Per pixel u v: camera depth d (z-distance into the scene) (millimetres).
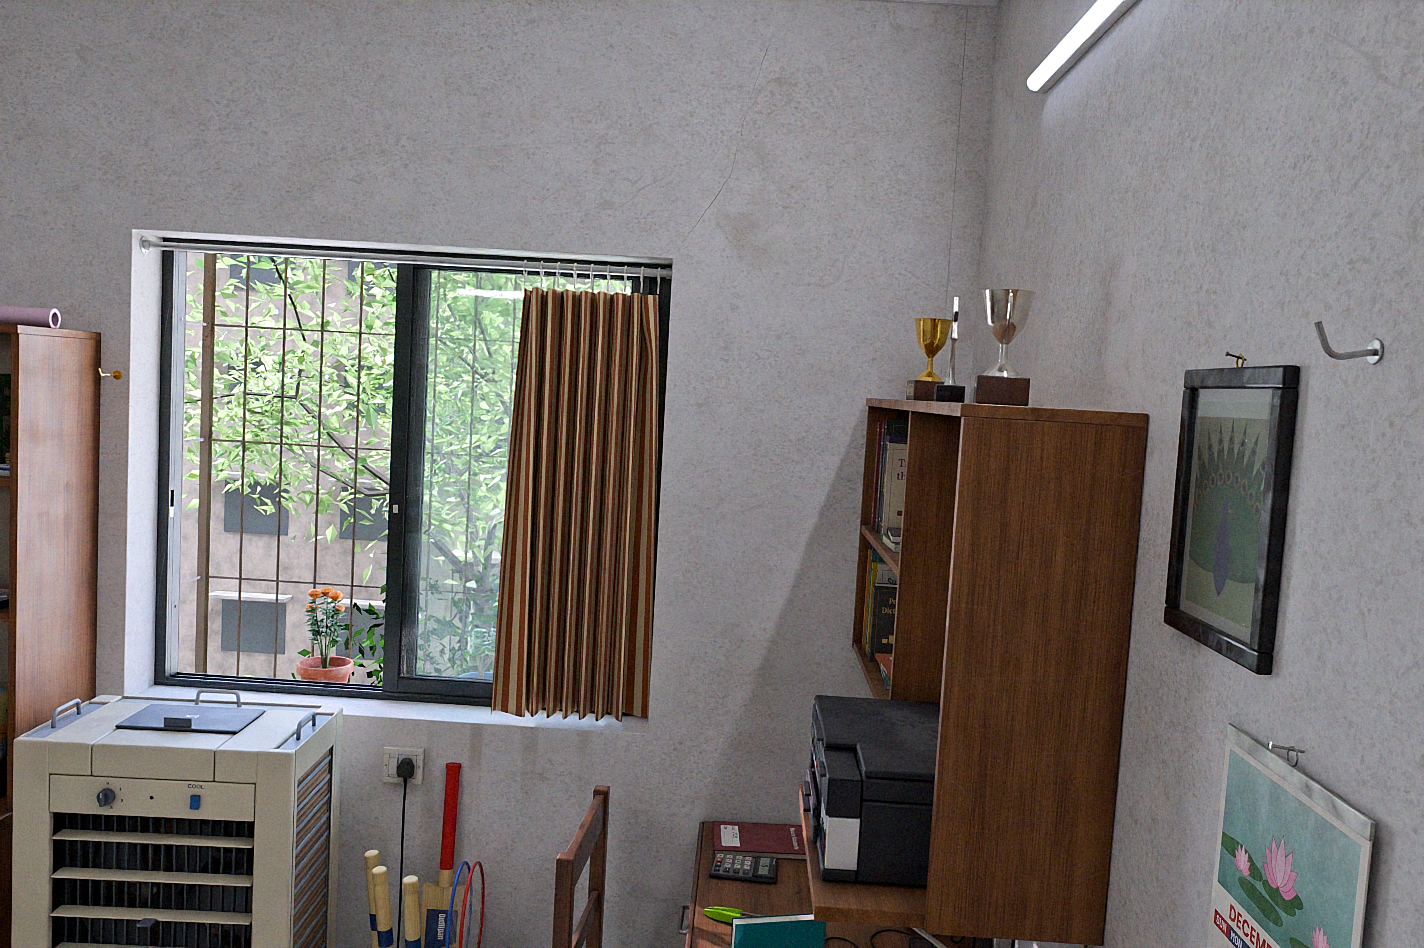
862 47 2531
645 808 2678
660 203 2572
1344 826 899
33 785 2245
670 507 2623
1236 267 1188
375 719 2683
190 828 2367
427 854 2704
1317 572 985
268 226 2605
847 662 2636
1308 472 1011
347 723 2686
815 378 2590
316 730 2402
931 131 2539
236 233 2609
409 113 2575
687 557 2630
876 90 2537
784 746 2656
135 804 2253
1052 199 1953
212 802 2256
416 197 2589
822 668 2639
